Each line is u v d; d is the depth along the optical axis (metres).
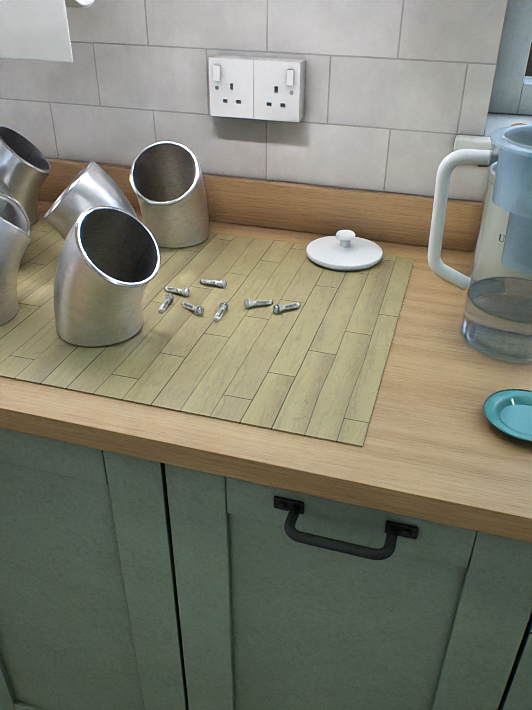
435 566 0.684
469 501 0.599
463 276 0.810
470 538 0.641
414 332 0.855
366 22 0.959
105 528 0.812
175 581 0.827
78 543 0.845
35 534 0.862
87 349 0.810
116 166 1.187
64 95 1.154
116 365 0.781
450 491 0.610
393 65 0.978
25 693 1.108
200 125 1.111
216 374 0.766
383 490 0.616
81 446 0.737
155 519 0.765
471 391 0.745
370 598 0.738
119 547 0.812
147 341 0.827
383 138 1.036
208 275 0.990
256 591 0.790
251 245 1.087
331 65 1.003
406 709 0.824
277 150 1.095
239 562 0.771
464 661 0.736
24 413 0.706
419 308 0.911
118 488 0.756
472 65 0.948
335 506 0.671
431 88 0.979
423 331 0.858
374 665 0.797
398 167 1.052
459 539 0.646
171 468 0.713
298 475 0.637
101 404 0.719
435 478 0.625
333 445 0.664
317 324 0.867
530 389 0.749
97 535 0.824
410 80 0.982
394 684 0.805
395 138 1.030
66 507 0.814
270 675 0.872
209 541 0.757
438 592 0.702
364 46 0.976
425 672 0.776
